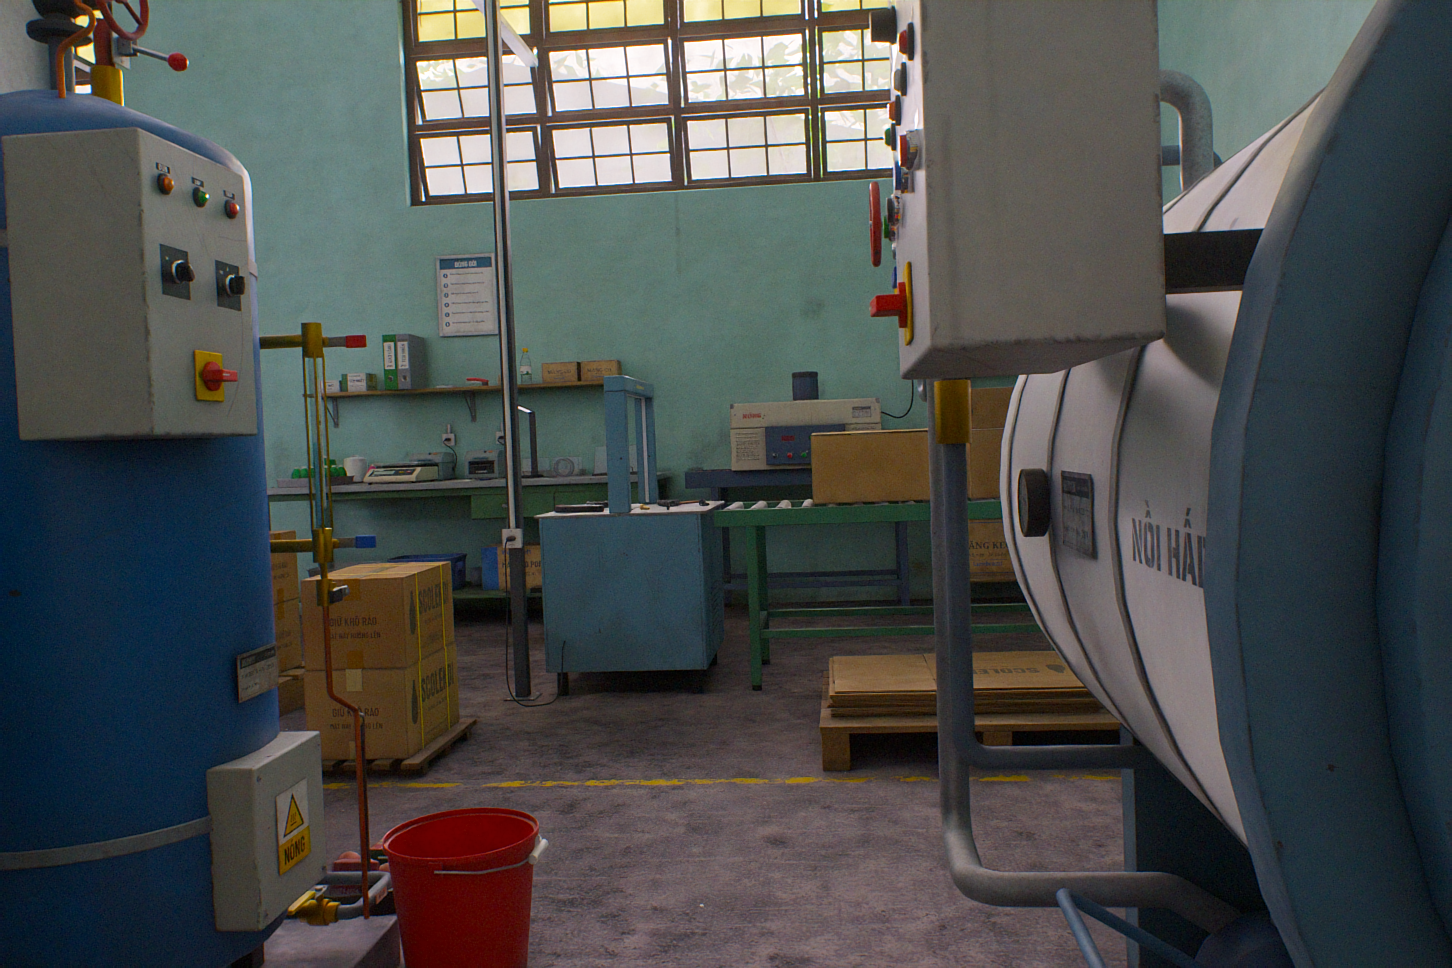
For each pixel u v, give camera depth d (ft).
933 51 2.596
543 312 22.611
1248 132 15.989
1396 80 1.894
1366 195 1.903
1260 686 1.951
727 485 20.389
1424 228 1.894
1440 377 1.767
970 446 14.479
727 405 22.343
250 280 5.957
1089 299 2.585
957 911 7.505
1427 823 1.847
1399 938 1.940
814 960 6.876
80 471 5.128
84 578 5.141
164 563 5.344
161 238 4.800
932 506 6.011
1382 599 1.880
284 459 23.214
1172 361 3.260
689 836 9.148
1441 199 1.890
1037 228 2.590
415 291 22.834
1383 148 1.898
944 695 6.010
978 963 6.755
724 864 8.508
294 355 23.114
